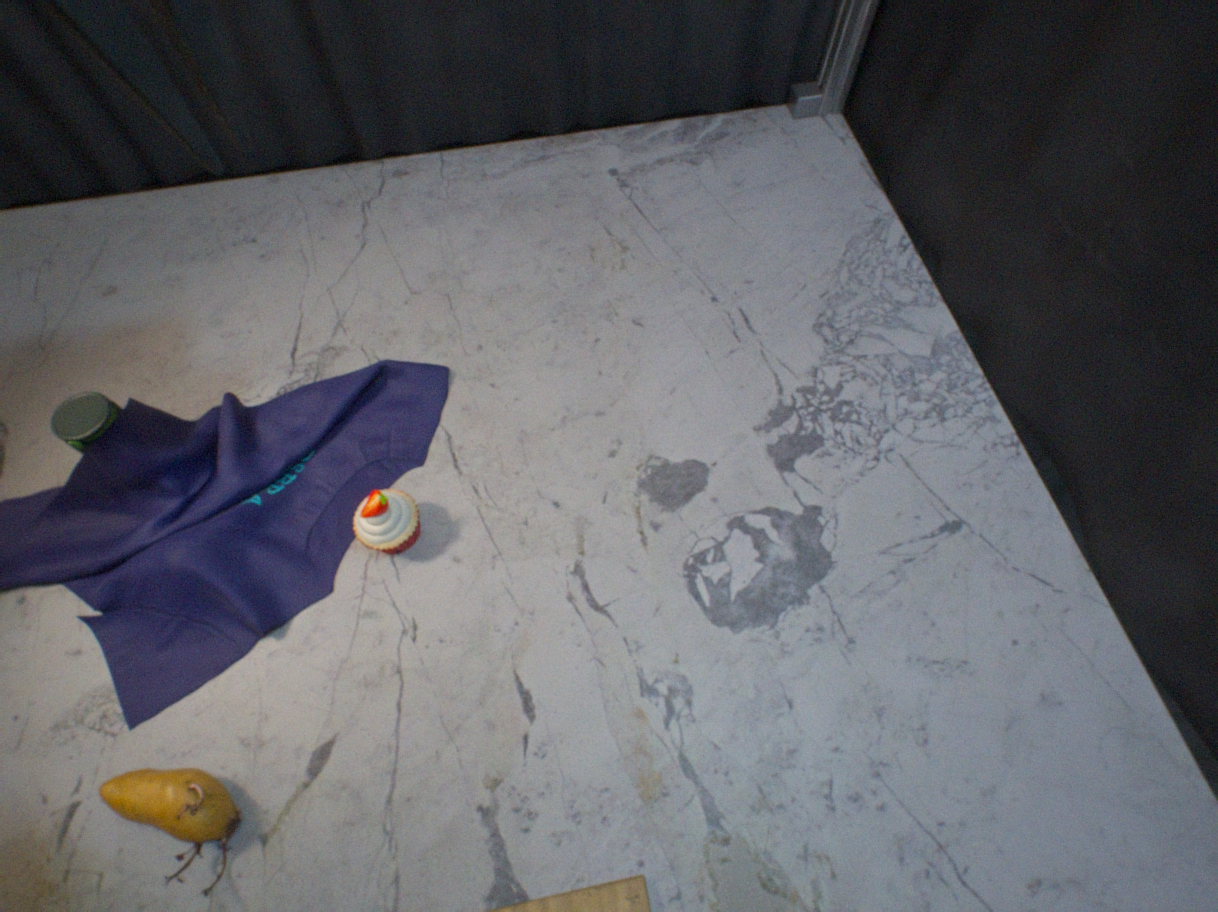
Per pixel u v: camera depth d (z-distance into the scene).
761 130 1.038
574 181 0.988
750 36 0.965
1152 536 0.638
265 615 0.674
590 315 0.873
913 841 0.597
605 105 1.023
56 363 0.842
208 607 0.681
